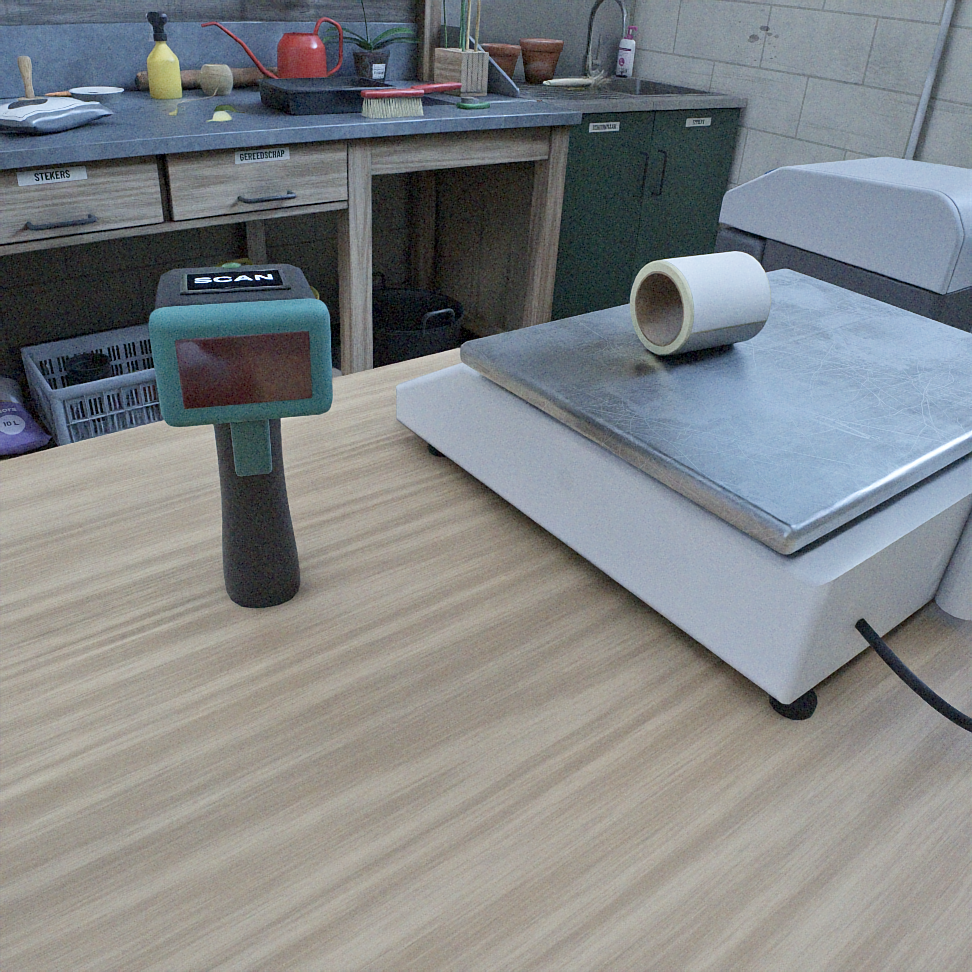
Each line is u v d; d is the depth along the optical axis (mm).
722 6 2893
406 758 361
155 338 309
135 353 2403
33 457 550
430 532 505
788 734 384
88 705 374
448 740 371
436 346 2548
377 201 2900
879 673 422
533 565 483
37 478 529
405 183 2935
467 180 2828
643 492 413
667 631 441
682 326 459
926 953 296
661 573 419
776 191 781
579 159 2576
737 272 468
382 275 2755
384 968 283
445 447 549
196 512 508
